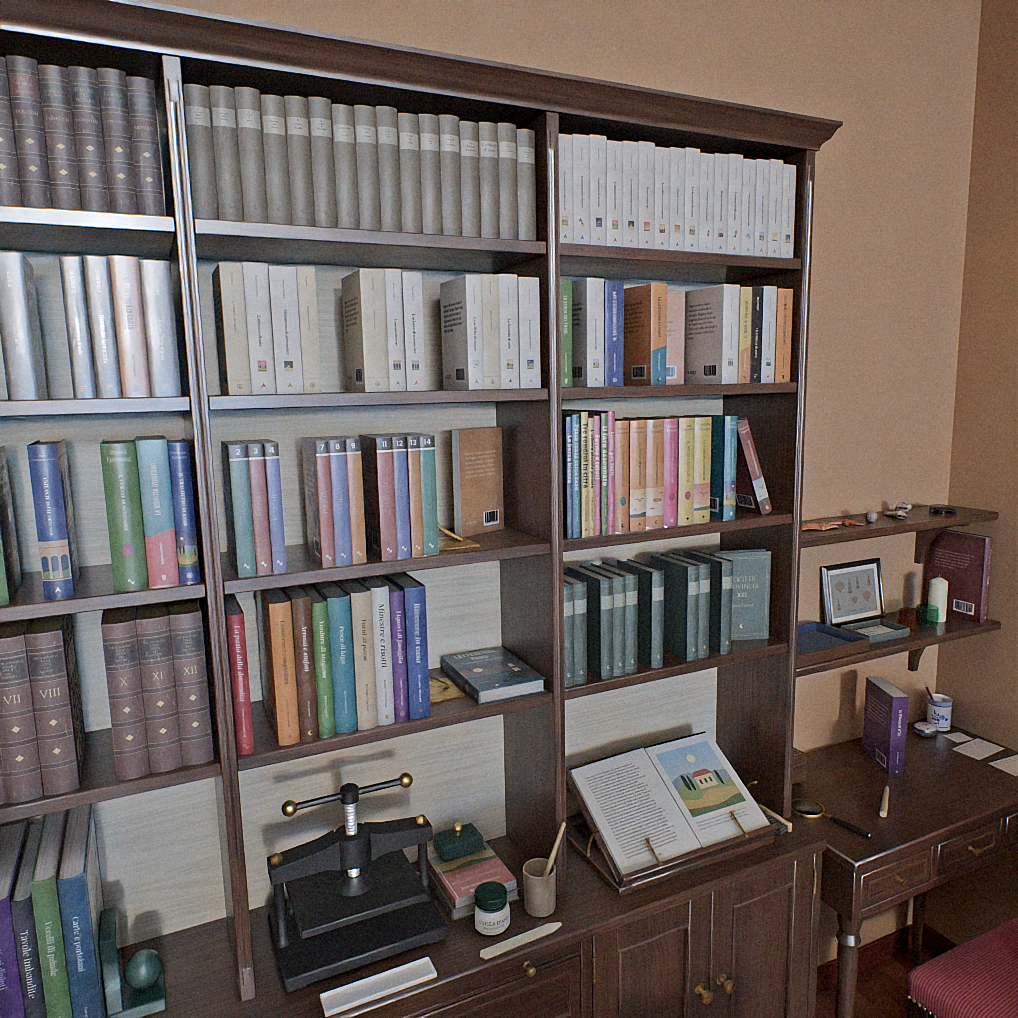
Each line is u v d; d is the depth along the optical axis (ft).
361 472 4.183
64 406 3.509
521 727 5.321
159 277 3.634
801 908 5.630
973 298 7.114
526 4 5.048
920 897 7.780
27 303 3.432
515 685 4.784
